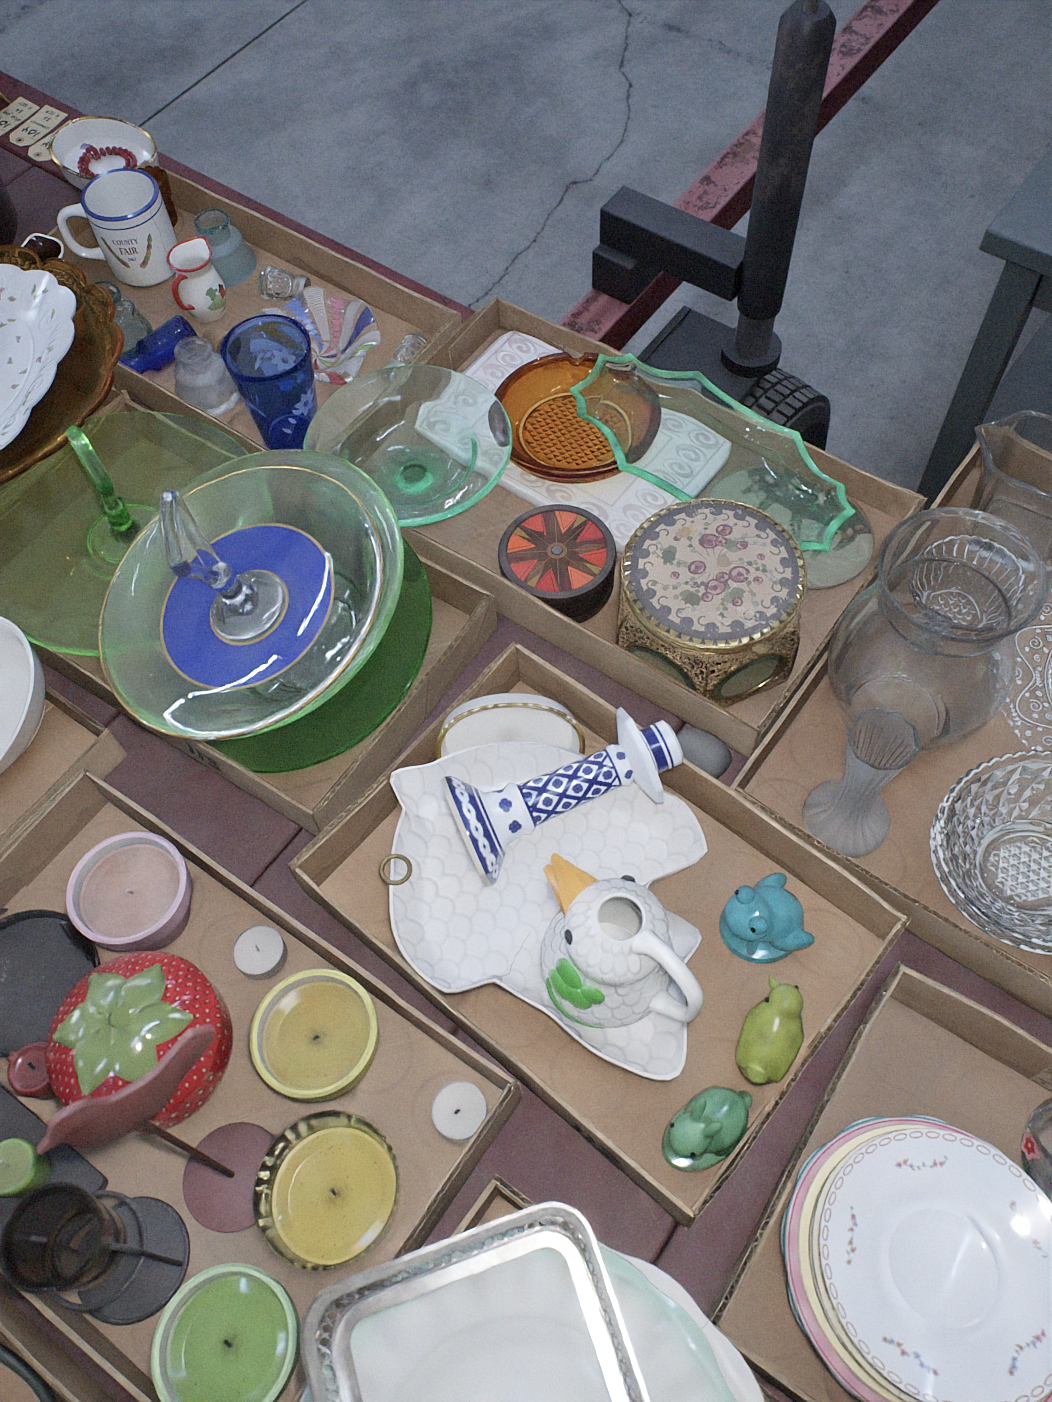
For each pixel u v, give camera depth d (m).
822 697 0.994
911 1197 0.728
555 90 2.699
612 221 1.558
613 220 1.555
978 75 2.660
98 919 0.867
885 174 2.513
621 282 1.605
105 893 0.878
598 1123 0.833
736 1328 0.768
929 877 0.913
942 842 0.926
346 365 1.206
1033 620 1.023
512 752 0.938
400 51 2.792
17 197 1.358
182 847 0.906
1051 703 0.983
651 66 2.728
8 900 0.931
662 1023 0.854
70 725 1.004
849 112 2.618
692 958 0.888
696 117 2.632
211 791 0.977
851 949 0.887
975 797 0.944
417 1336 0.712
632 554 0.952
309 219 2.515
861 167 2.527
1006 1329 0.688
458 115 2.668
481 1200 0.775
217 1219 0.808
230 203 1.274
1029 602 1.033
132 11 2.905
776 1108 0.801
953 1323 0.692
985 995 0.871
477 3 2.873
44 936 0.915
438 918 0.892
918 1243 0.715
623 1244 0.799
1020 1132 0.820
